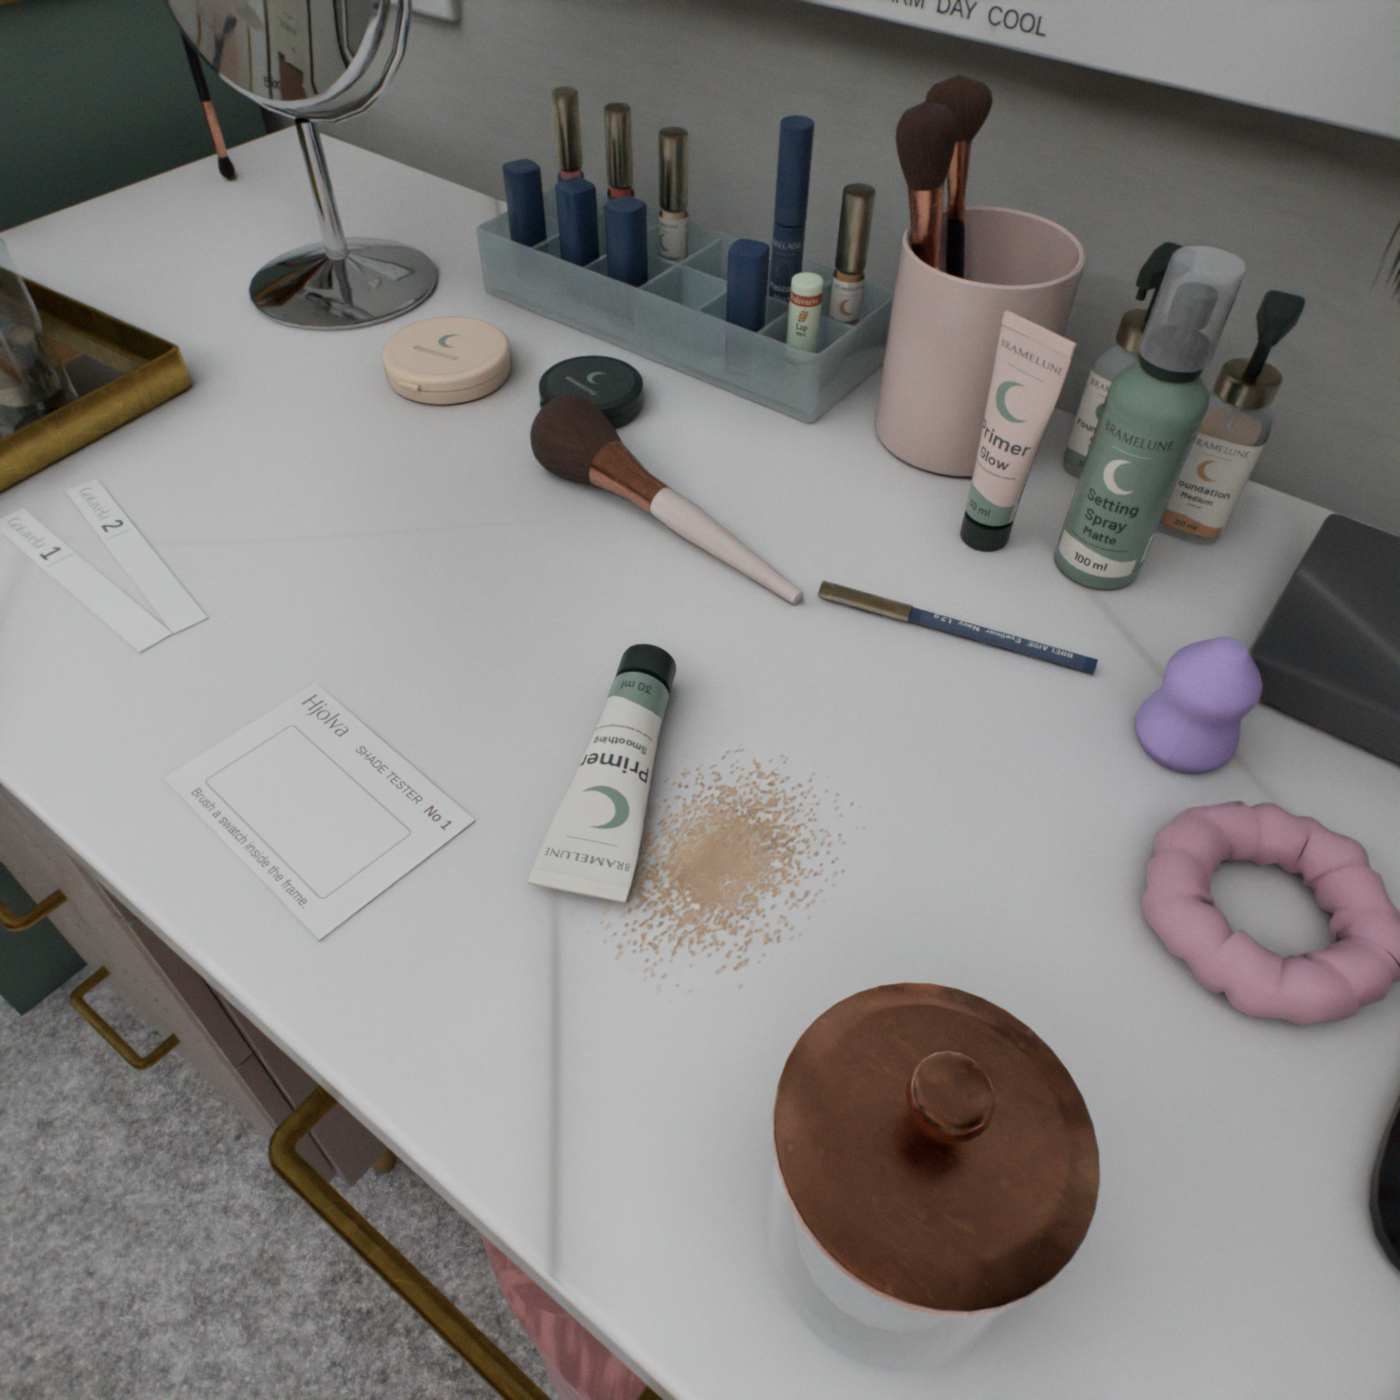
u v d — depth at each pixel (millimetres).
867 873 396
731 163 685
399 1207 1031
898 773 428
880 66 589
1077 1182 245
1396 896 393
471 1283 987
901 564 514
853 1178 243
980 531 513
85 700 449
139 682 456
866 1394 286
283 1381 934
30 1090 1103
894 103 597
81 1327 960
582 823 395
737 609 492
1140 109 524
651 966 370
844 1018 271
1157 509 469
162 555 512
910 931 380
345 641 475
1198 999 364
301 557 512
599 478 531
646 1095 340
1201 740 414
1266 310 446
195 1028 703
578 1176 323
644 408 602
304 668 463
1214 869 384
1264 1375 290
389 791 418
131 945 624
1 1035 1142
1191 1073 347
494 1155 327
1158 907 369
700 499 546
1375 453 551
